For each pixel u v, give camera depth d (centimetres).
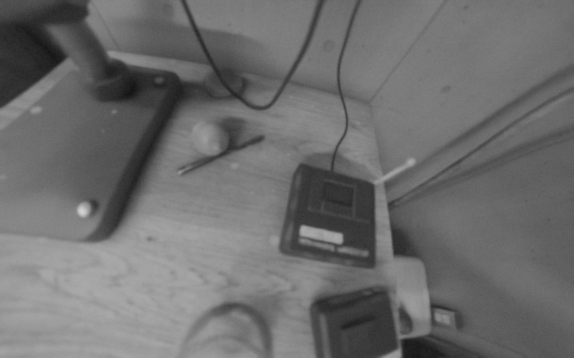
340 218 23.5
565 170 41.2
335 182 24.9
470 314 56.5
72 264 18.0
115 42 32.0
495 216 55.9
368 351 17.6
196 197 25.1
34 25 29.2
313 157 32.4
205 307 19.8
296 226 21.8
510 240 50.1
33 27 29.6
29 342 14.9
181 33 31.0
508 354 45.3
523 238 47.0
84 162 20.4
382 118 48.0
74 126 21.9
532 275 43.7
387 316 19.6
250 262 23.1
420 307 66.4
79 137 21.5
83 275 17.9
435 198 82.8
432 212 83.1
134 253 20.3
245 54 34.9
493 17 23.5
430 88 37.4
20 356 14.5
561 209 40.8
